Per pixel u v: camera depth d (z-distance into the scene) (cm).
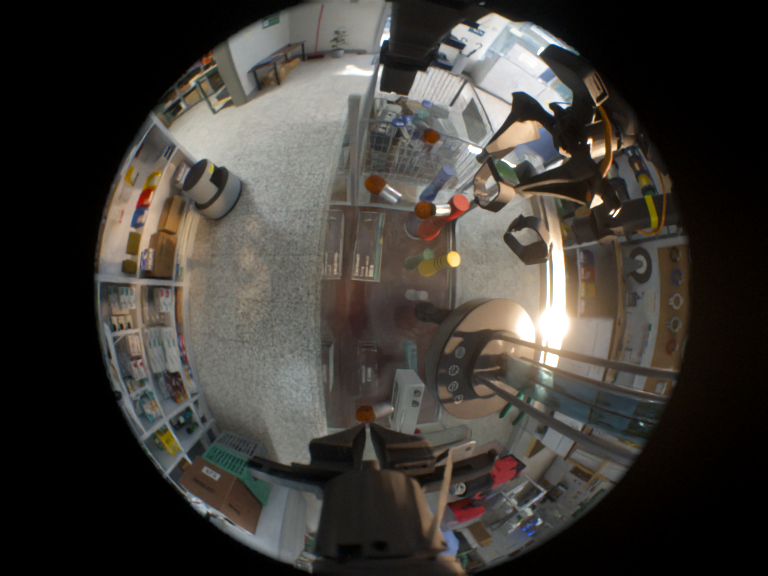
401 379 39.3
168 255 58.7
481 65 110.2
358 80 116.3
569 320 104.2
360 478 5.6
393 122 20.9
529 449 114.1
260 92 92.8
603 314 96.9
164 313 61.3
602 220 18.7
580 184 9.0
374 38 85.9
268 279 102.2
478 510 16.1
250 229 99.6
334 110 111.5
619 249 63.4
